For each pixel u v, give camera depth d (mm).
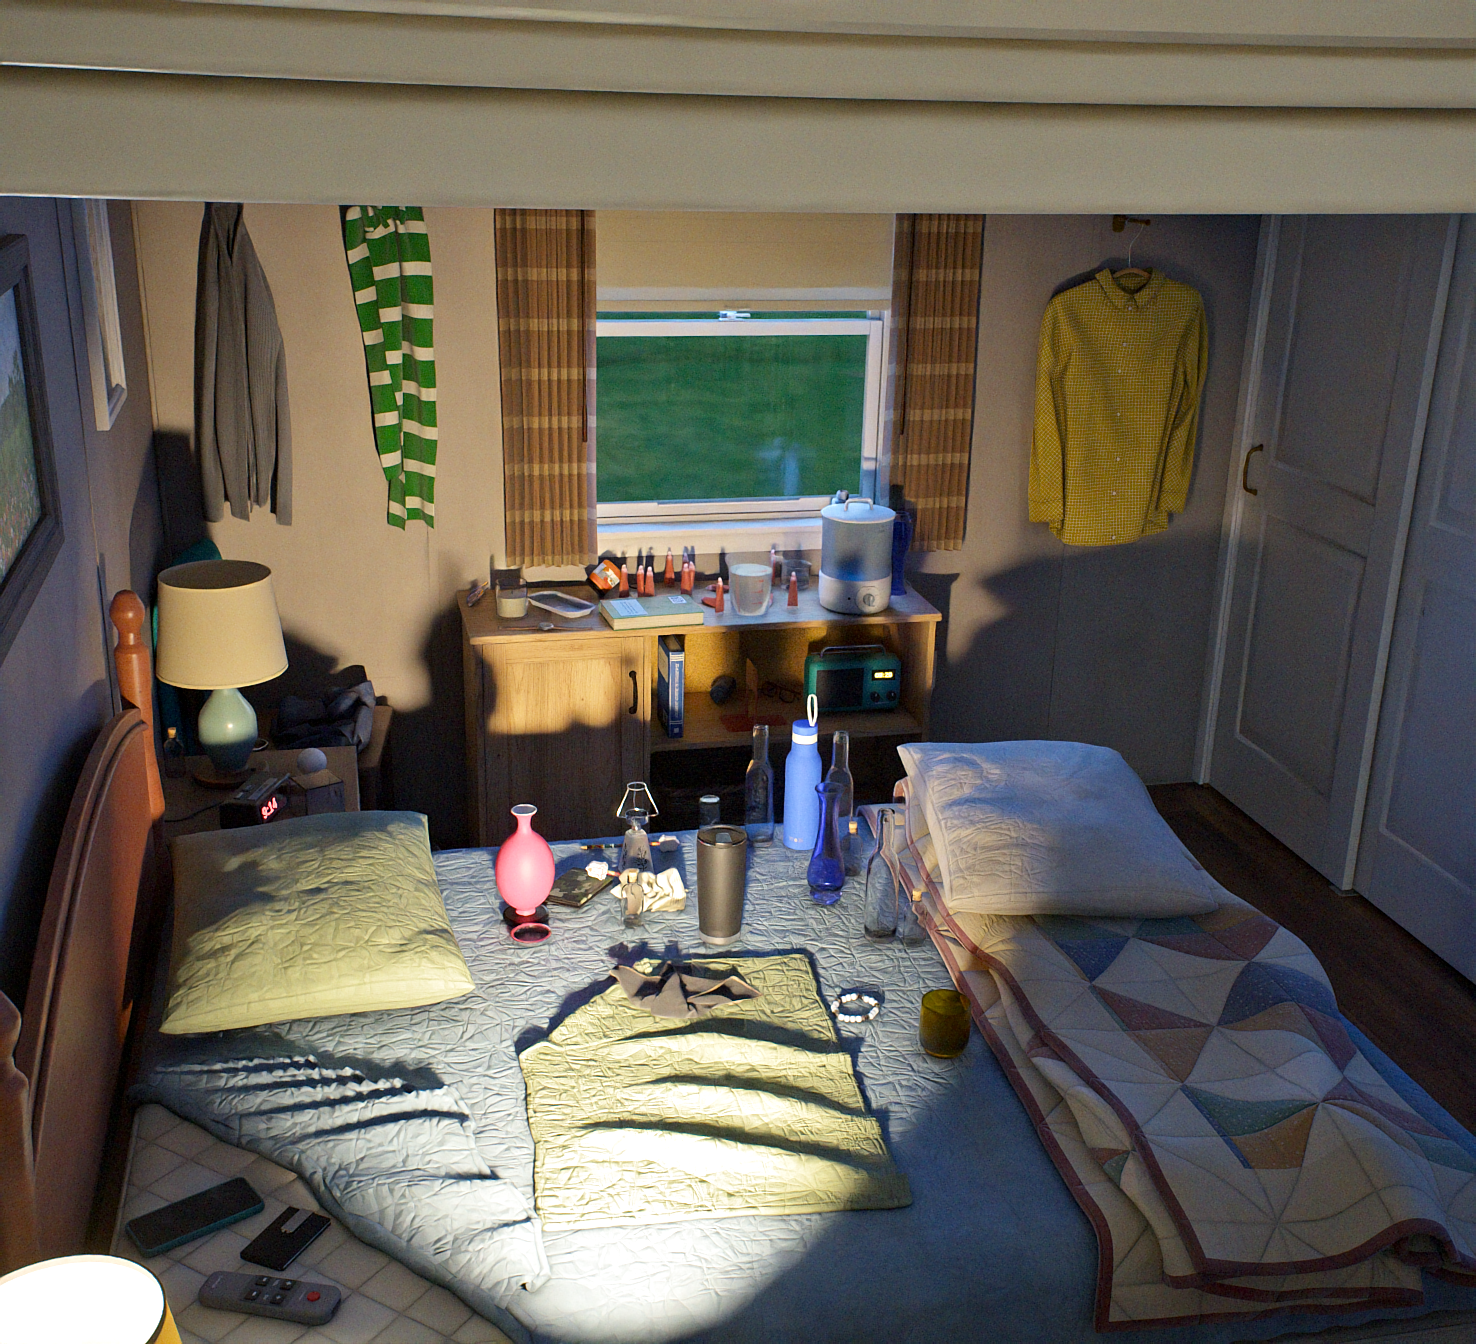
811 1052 2557
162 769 3544
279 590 4352
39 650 2422
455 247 4187
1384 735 4380
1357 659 4412
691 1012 2666
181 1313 2041
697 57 139
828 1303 2118
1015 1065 2558
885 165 168
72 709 2679
